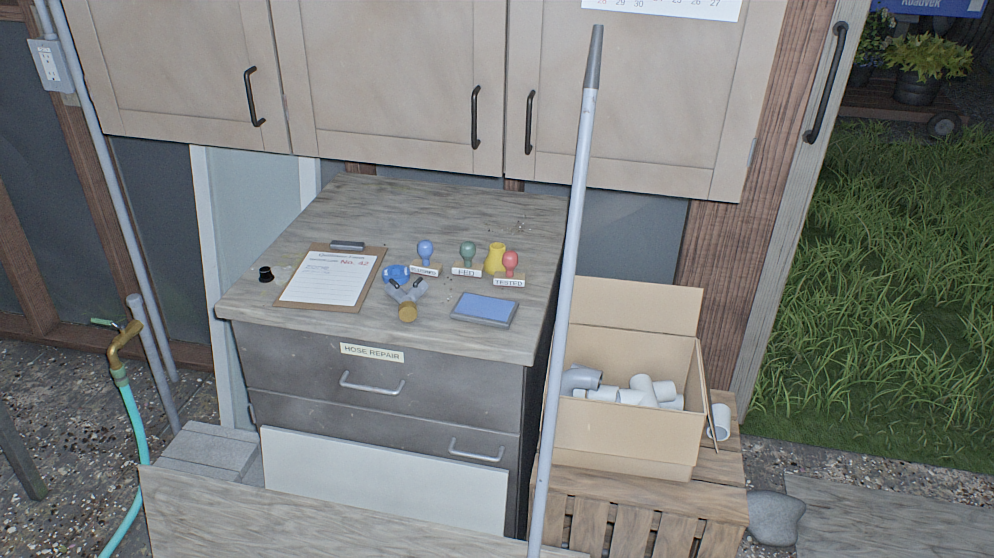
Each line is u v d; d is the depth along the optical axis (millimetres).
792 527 1767
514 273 1328
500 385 1235
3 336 2427
